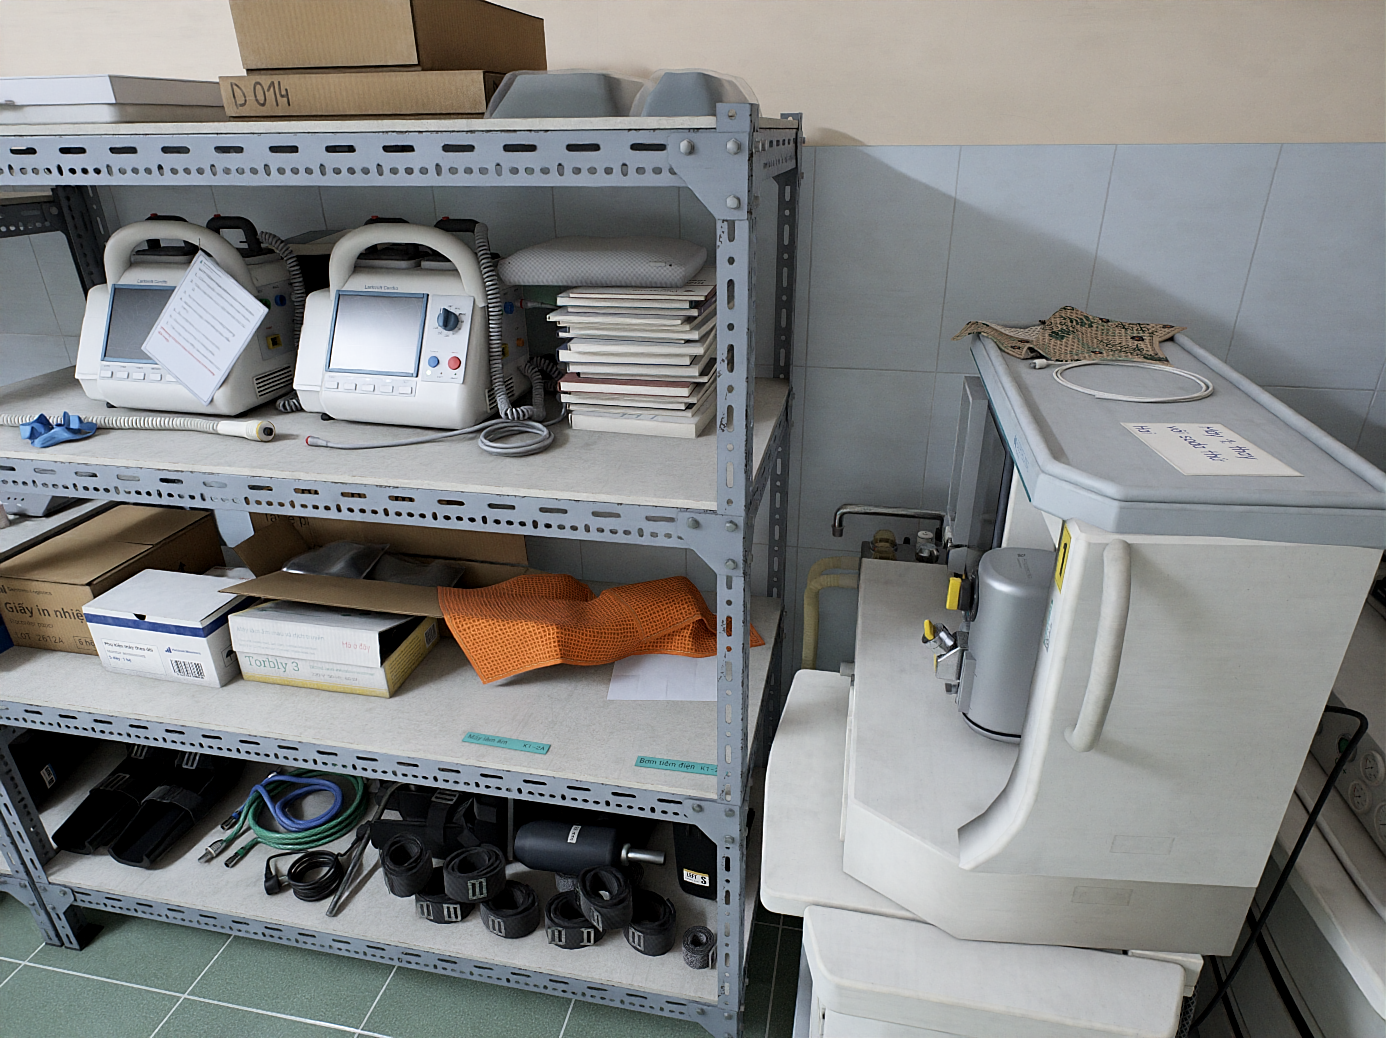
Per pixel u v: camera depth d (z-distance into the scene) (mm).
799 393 1667
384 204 1674
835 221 1520
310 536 1883
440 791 1760
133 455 1248
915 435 1656
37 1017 1688
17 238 1873
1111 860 859
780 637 1761
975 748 1054
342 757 1407
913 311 1558
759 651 1623
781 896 989
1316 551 700
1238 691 762
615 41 1470
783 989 1729
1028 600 947
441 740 1393
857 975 892
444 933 1605
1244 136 1346
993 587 968
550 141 927
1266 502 689
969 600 1018
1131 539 707
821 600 1853
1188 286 1451
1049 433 859
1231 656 747
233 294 1325
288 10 1018
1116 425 880
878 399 1640
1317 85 1300
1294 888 1021
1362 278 1395
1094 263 1466
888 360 1605
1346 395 1473
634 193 1569
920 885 936
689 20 1433
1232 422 886
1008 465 1017
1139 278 1461
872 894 986
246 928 1669
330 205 1697
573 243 1355
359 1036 1646
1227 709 771
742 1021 1567
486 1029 1657
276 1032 1655
